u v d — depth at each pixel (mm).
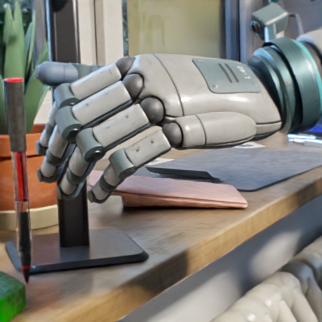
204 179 1078
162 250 767
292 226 1460
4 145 841
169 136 488
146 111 493
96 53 1308
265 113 526
